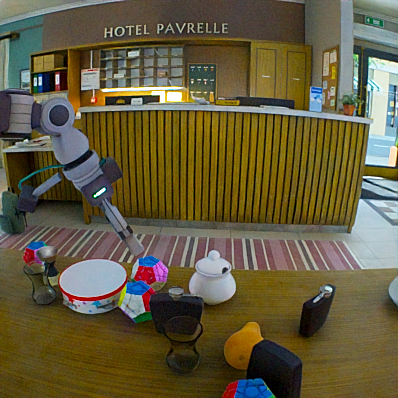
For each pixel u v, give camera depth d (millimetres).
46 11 4101
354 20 3885
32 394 355
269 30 4101
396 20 3734
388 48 3971
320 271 729
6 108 244
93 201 338
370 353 448
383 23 3792
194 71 4377
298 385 341
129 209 2678
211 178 2533
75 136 312
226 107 2287
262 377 386
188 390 404
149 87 4270
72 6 4073
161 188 2592
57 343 473
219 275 583
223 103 2348
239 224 2722
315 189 2501
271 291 657
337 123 2296
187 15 4104
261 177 2502
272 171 2477
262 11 4001
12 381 369
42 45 4339
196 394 396
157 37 4252
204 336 523
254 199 2569
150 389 401
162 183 2576
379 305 578
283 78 3940
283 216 2603
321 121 2304
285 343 499
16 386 361
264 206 2584
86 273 627
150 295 551
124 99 2668
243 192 2555
